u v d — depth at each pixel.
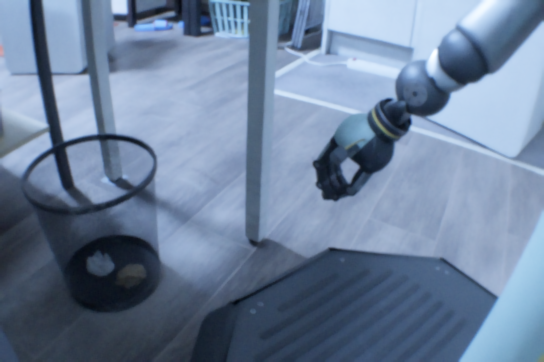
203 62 2.108
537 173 1.350
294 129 1.519
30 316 0.793
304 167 1.311
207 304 0.861
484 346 0.222
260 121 0.828
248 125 0.848
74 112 1.603
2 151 0.925
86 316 0.811
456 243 1.035
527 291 0.185
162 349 0.763
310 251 1.004
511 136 1.367
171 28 2.678
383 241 1.039
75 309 0.823
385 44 2.142
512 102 1.317
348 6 2.074
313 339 0.500
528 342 0.184
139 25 2.673
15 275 0.883
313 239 1.040
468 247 1.023
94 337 0.771
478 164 1.376
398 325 0.519
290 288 0.571
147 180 0.715
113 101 1.690
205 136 1.454
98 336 0.774
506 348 0.199
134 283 0.883
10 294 0.834
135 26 2.644
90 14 0.917
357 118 0.596
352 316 0.530
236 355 0.480
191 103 1.680
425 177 1.291
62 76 1.956
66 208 0.640
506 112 1.350
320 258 0.622
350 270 0.601
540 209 1.167
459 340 0.494
